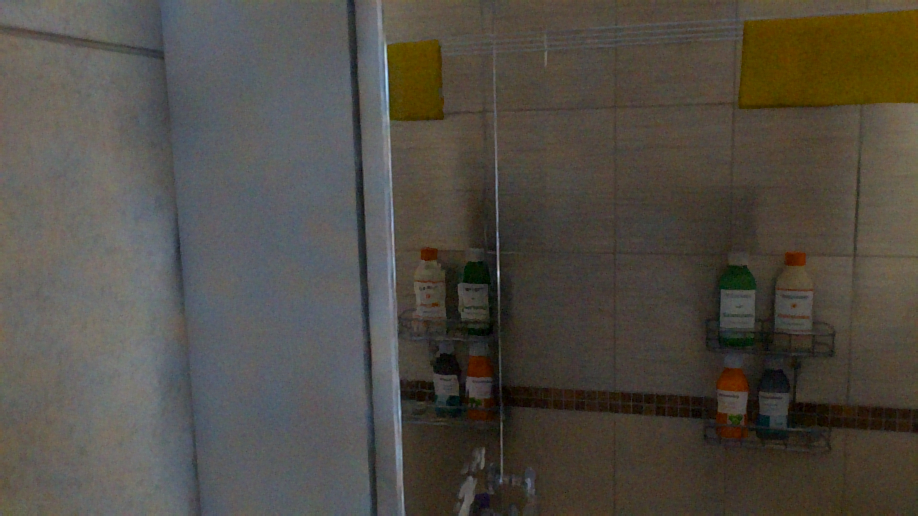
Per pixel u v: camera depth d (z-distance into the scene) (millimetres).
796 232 1767
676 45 1773
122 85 493
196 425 567
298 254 525
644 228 1851
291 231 524
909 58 1311
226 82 520
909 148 1685
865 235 1732
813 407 1815
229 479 566
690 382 1878
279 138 516
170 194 540
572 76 1841
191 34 521
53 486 444
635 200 1847
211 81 523
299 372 539
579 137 1858
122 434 497
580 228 1890
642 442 1930
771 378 1757
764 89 1369
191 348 558
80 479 463
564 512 2009
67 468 453
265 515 563
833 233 1748
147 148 516
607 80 1823
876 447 1793
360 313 521
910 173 1692
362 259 521
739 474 1881
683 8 1758
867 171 1712
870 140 1702
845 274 1755
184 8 520
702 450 1895
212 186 534
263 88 514
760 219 1783
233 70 517
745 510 1890
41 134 431
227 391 556
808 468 1838
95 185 471
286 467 553
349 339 525
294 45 504
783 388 1753
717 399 1799
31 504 429
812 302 1714
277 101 513
